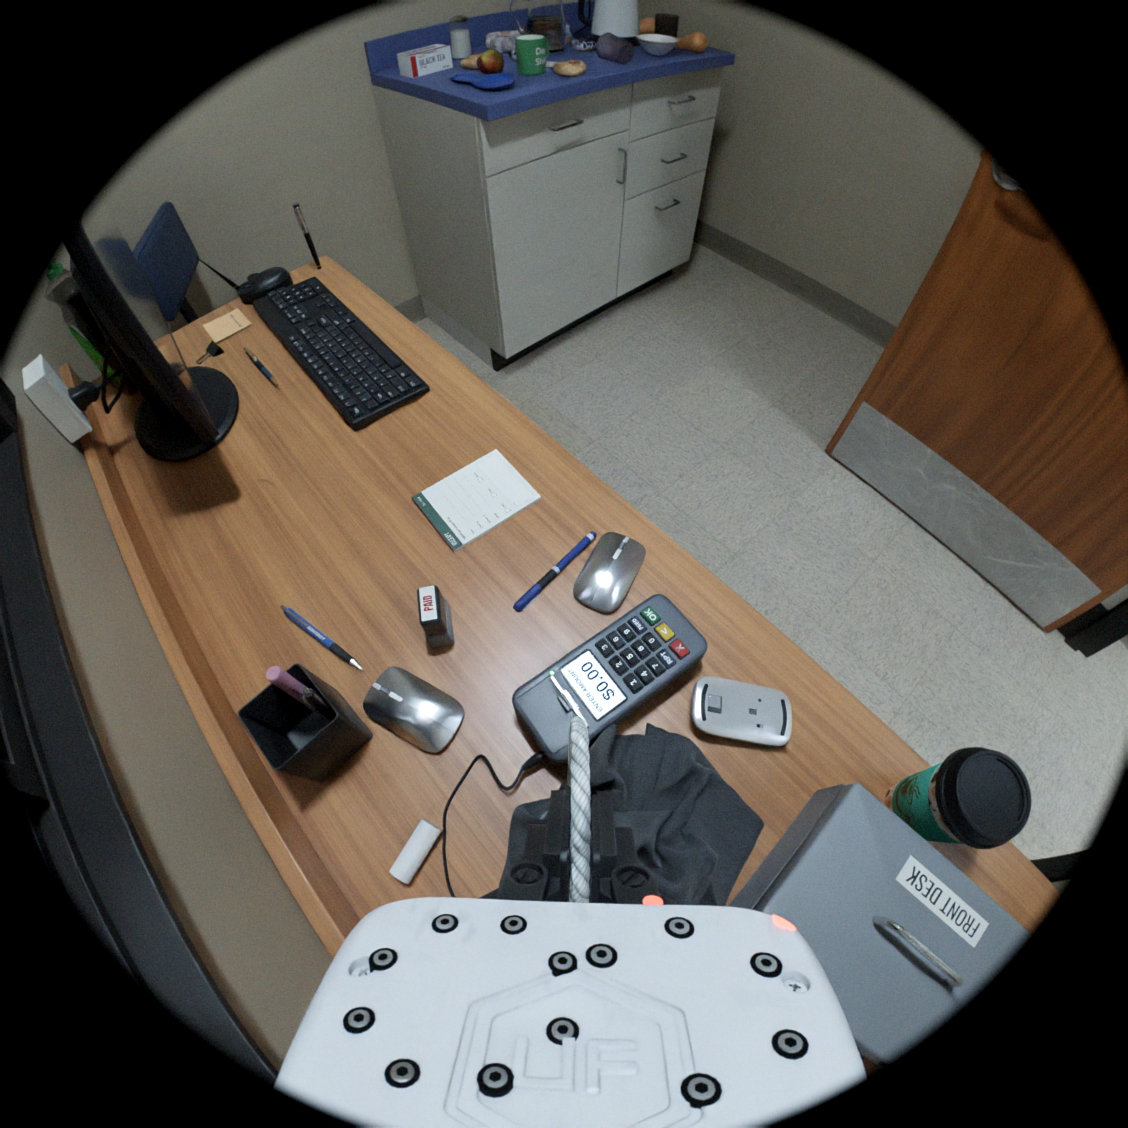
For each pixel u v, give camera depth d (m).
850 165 1.661
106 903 0.255
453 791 0.521
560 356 1.966
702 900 0.471
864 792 0.435
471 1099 0.064
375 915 0.104
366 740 0.539
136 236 1.211
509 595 0.632
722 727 0.529
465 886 0.480
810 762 0.533
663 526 1.585
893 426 1.456
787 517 1.599
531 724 0.508
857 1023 0.345
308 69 1.195
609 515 0.689
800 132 1.711
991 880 0.464
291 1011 0.301
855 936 0.379
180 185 1.202
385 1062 0.070
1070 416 1.037
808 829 0.450
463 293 1.747
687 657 0.540
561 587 0.637
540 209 1.461
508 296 1.619
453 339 2.023
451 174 1.368
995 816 0.381
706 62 1.378
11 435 0.449
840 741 0.543
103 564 0.532
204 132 1.140
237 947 0.307
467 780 0.529
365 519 0.688
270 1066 0.222
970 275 1.053
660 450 1.733
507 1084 0.066
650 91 1.388
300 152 1.365
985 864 0.473
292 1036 0.279
